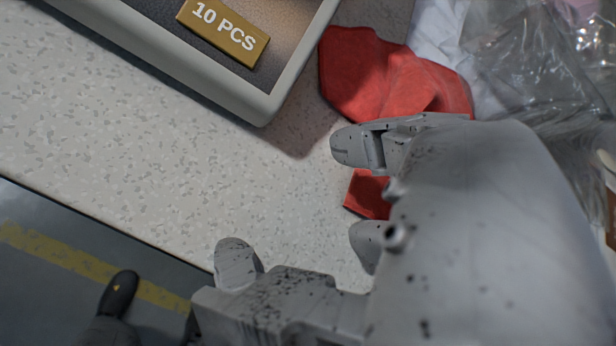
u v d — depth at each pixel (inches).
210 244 7.03
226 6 6.25
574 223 2.03
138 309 35.57
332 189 8.85
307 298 3.19
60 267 33.20
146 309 35.92
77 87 6.48
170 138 7.12
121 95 6.84
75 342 14.96
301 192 8.37
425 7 12.74
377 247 6.75
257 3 6.54
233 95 6.75
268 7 6.62
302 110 8.95
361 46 10.11
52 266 32.92
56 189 5.96
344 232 8.73
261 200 7.81
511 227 2.07
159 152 6.95
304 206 8.32
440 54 12.53
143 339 35.19
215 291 3.68
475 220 2.20
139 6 5.86
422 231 2.34
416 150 3.36
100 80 6.71
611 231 15.15
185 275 38.51
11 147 5.79
